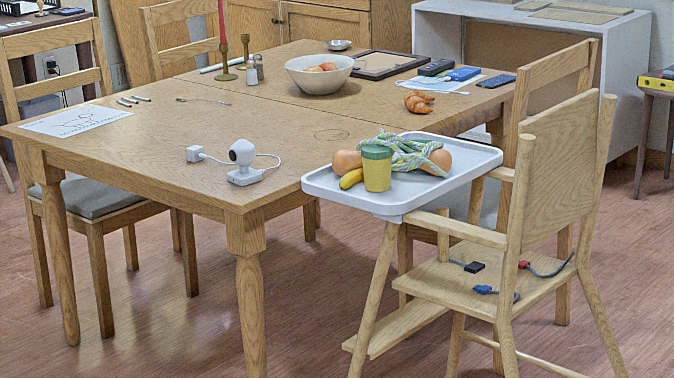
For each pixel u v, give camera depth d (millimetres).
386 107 3166
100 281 3363
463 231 2272
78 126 3108
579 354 3225
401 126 2985
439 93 3285
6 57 3401
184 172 2697
